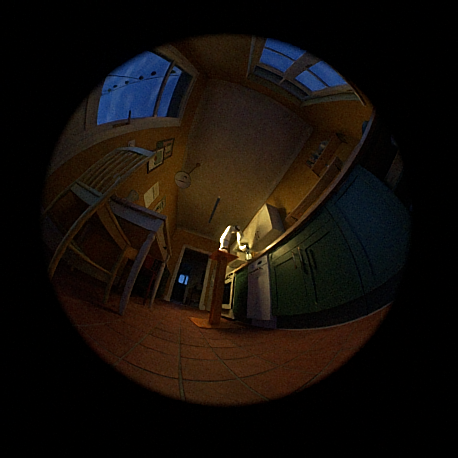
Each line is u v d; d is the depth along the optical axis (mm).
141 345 117
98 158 344
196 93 983
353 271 271
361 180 300
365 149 206
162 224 732
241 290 1400
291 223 1669
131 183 925
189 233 4294
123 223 664
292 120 1368
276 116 1401
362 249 257
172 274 3017
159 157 1269
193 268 5223
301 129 1452
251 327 773
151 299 779
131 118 431
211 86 1030
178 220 3943
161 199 1982
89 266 393
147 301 1029
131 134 561
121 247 446
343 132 592
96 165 282
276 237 1855
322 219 627
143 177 1124
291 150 1874
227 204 3234
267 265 1087
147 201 1449
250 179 2586
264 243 2021
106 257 684
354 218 357
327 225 564
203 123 1691
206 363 139
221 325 796
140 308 553
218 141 1987
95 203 207
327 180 997
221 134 1866
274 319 671
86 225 391
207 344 310
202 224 4006
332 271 417
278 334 439
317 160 1080
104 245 654
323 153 972
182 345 240
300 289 587
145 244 570
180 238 3992
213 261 3897
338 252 424
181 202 3341
